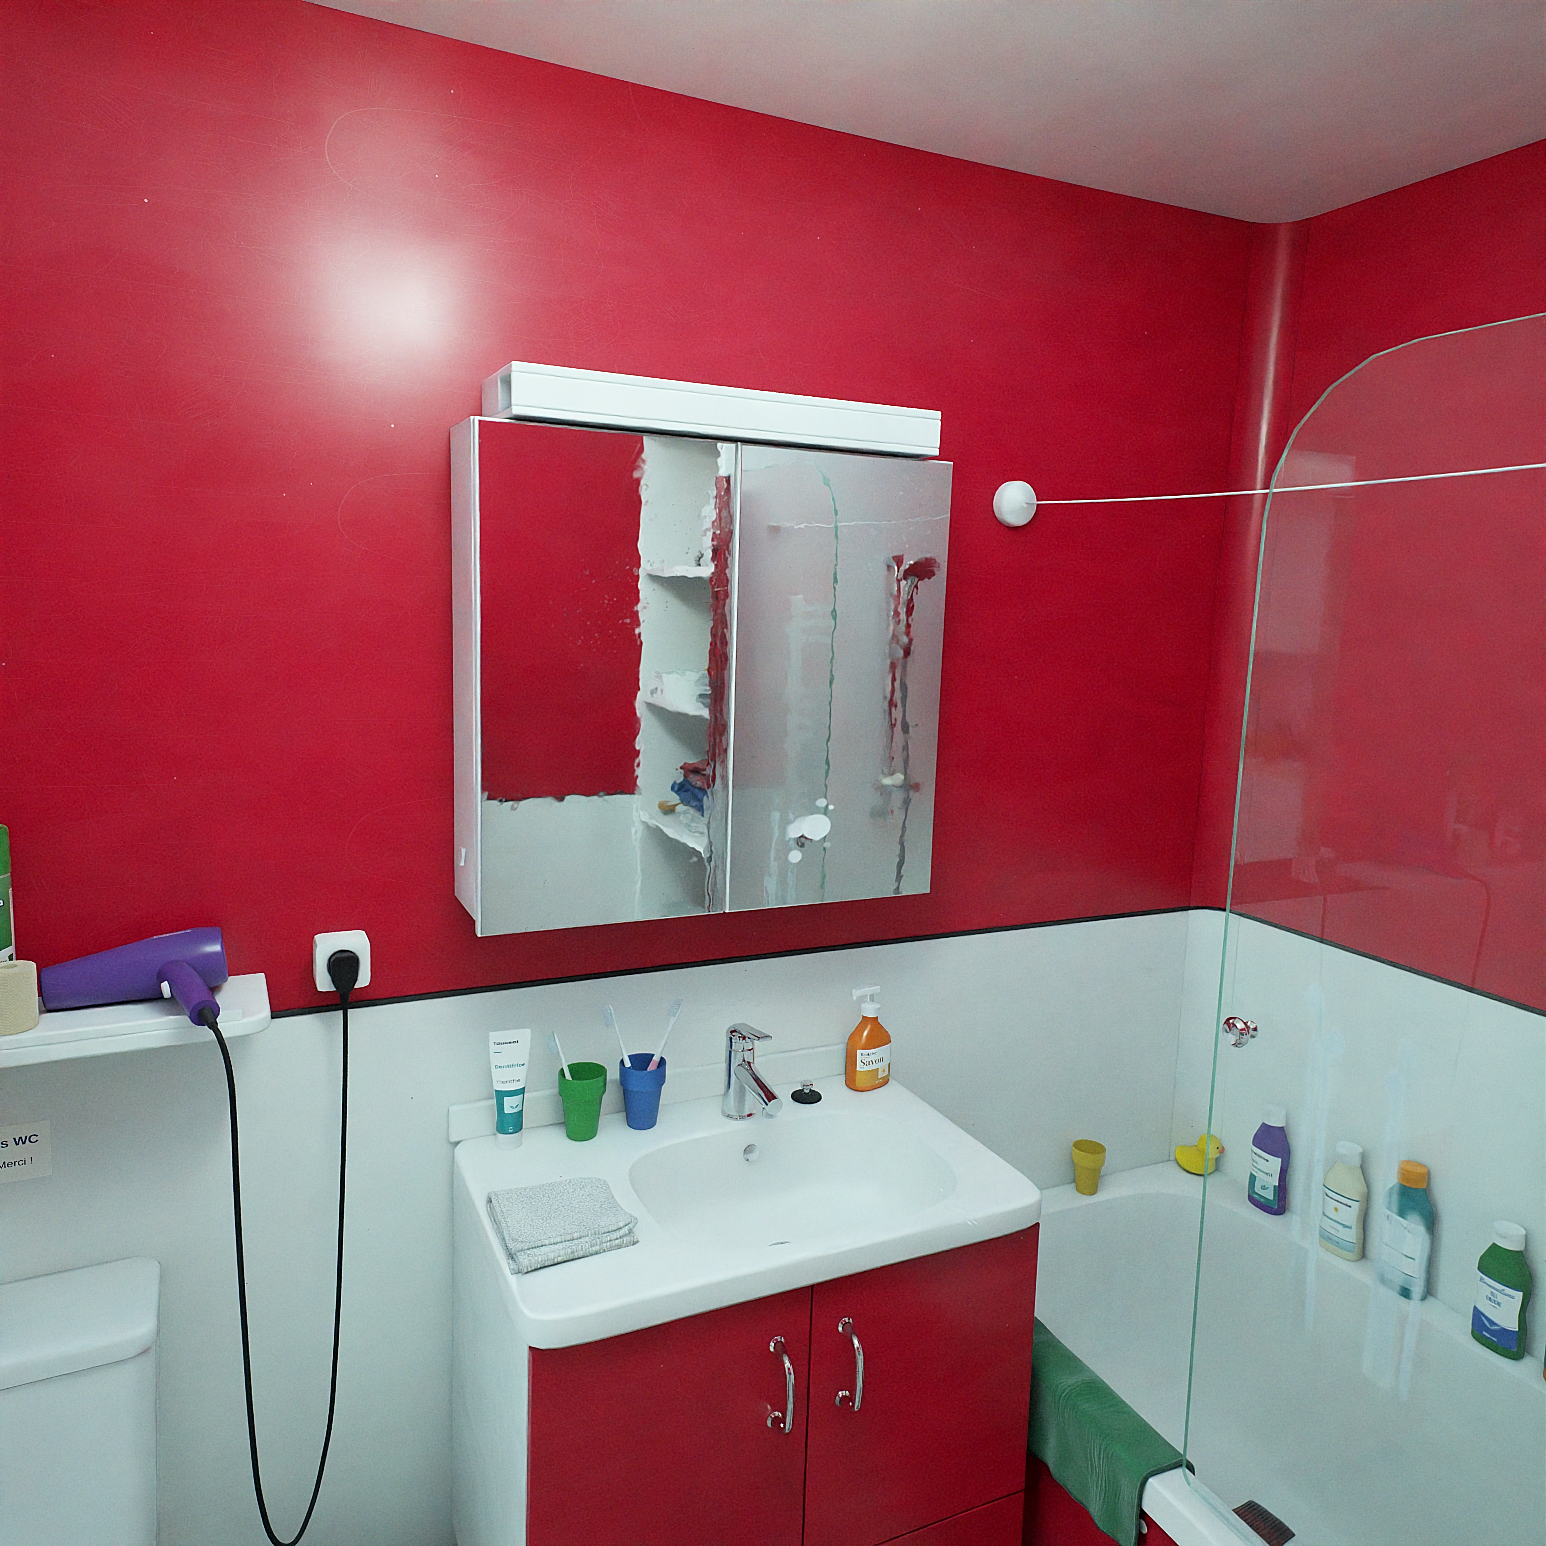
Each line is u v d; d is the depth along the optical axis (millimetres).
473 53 1471
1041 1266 2077
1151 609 2076
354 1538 1684
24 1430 1320
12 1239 1442
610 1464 1333
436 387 1506
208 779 1457
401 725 1547
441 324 1498
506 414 1411
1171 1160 2288
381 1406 1673
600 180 1558
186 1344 1546
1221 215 2016
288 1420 1619
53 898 1405
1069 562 1983
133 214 1344
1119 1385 2140
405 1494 1708
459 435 1467
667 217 1603
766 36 1421
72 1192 1462
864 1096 1835
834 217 1709
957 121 1650
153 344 1368
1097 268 1921
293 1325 1602
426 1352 1690
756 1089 1670
